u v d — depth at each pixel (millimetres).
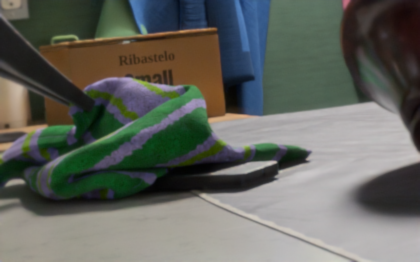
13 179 815
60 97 758
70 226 582
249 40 1970
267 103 2095
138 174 669
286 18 2100
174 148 674
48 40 1948
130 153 667
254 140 966
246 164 692
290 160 747
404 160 712
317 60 2126
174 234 523
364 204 549
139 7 1909
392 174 650
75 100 763
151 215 591
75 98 763
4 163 796
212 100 1552
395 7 645
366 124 1011
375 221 498
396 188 591
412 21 642
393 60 643
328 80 2136
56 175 657
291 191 622
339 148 826
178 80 1530
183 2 1901
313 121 1110
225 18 1892
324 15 2127
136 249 494
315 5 2120
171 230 536
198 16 1900
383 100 680
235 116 1529
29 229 586
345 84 2149
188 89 731
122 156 666
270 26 2090
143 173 670
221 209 587
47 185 671
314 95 2128
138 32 1901
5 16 1873
